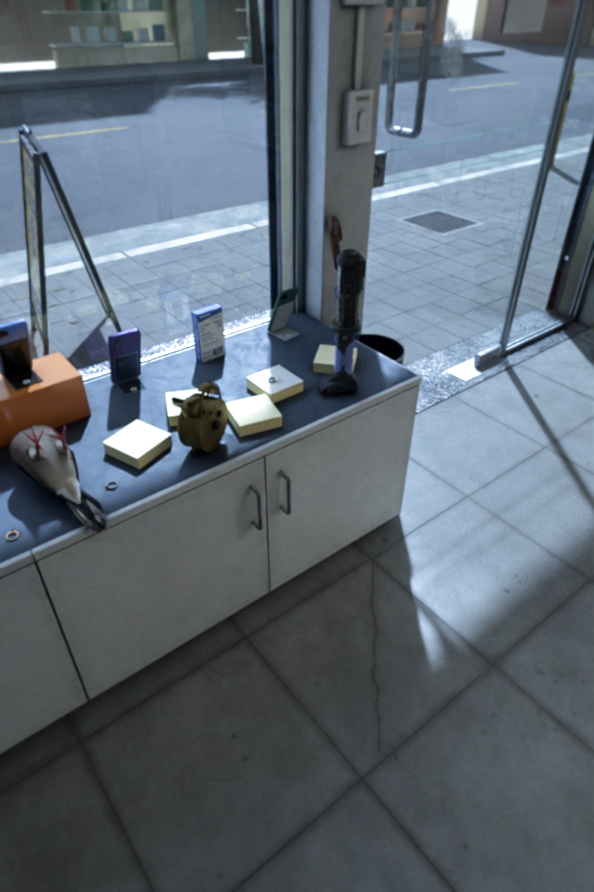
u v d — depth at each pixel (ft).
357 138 5.043
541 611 5.388
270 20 5.055
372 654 5.030
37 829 3.970
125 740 4.444
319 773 4.262
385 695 4.737
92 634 4.114
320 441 4.652
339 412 4.648
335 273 5.774
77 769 4.277
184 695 4.730
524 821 4.021
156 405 4.713
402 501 5.951
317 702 4.688
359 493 5.377
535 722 4.567
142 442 4.168
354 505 5.424
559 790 4.178
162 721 4.561
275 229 6.117
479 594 5.537
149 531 3.974
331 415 4.615
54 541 3.546
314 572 5.738
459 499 6.574
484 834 3.958
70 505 3.701
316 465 4.771
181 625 4.690
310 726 4.534
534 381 8.581
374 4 4.571
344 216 5.498
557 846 3.904
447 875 3.773
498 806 4.094
